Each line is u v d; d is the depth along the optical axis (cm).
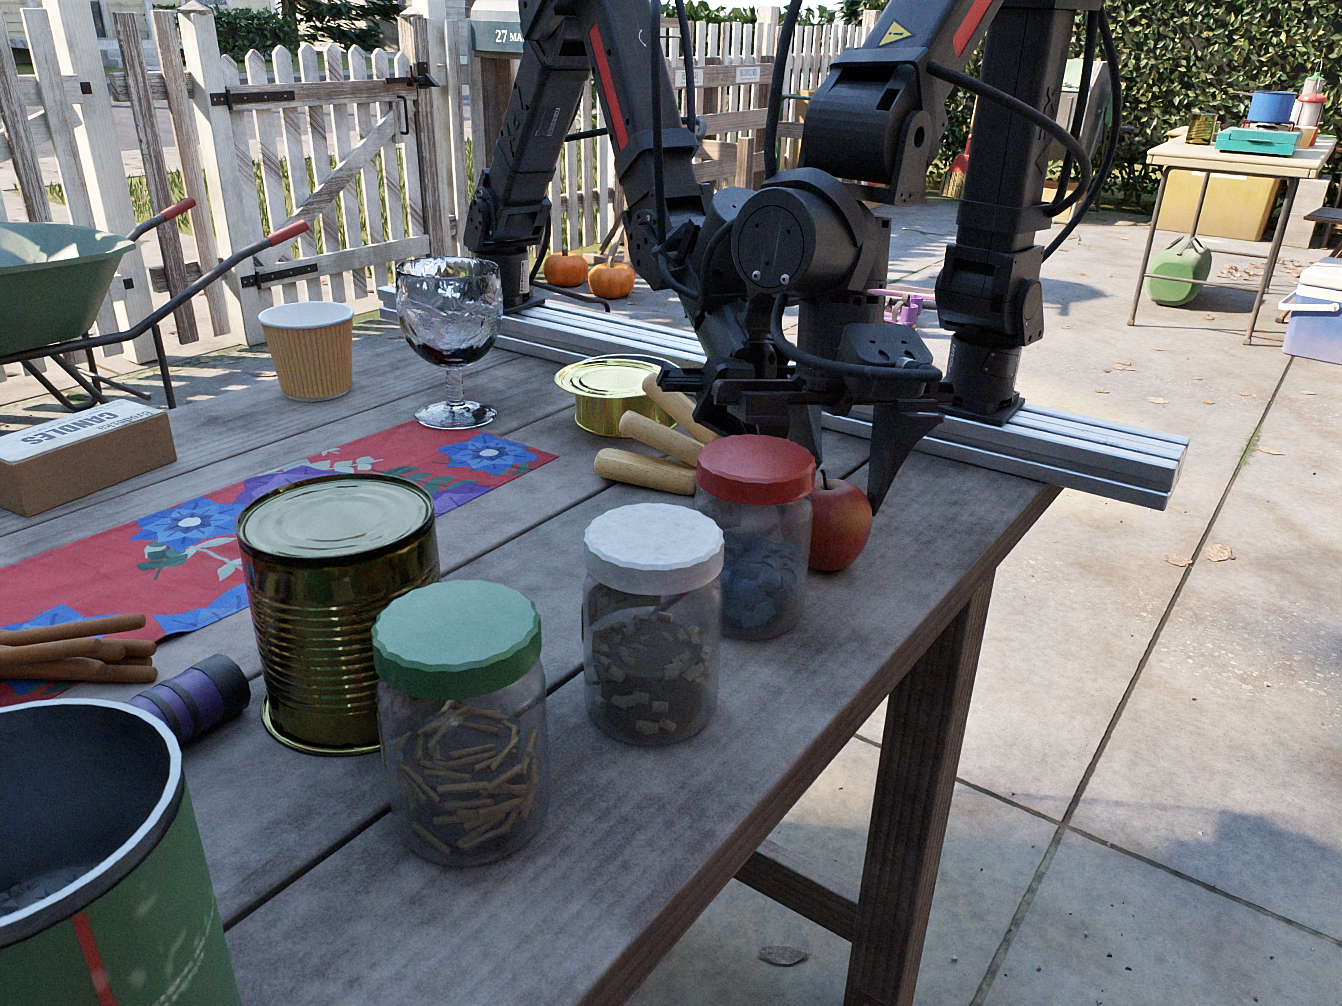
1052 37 73.3
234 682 53.8
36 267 240.6
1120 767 172.9
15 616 63.3
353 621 49.5
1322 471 291.8
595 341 107.6
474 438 91.0
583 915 43.6
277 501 53.7
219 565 69.7
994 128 77.5
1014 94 75.6
